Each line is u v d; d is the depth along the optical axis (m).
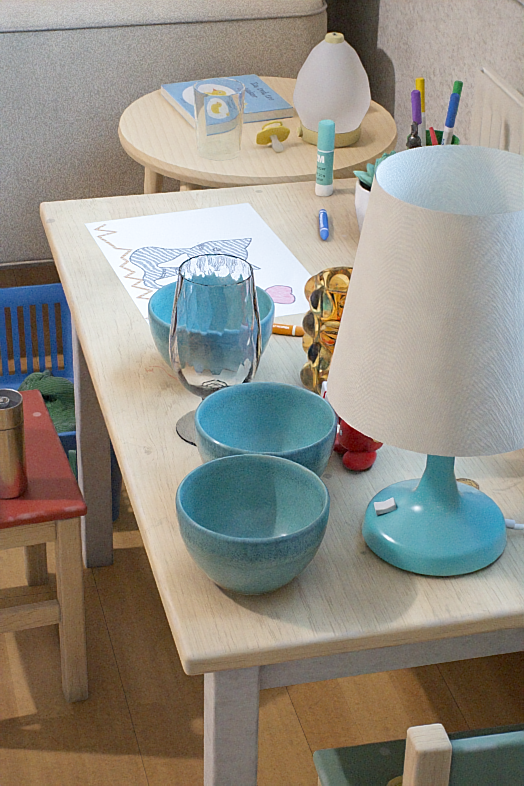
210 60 2.516
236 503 1.402
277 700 2.013
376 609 1.332
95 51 2.466
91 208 2.009
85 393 2.097
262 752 1.933
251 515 1.403
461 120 2.379
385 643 1.317
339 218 1.999
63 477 1.907
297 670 1.365
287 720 1.982
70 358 2.662
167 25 2.476
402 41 2.600
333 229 1.971
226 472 1.389
